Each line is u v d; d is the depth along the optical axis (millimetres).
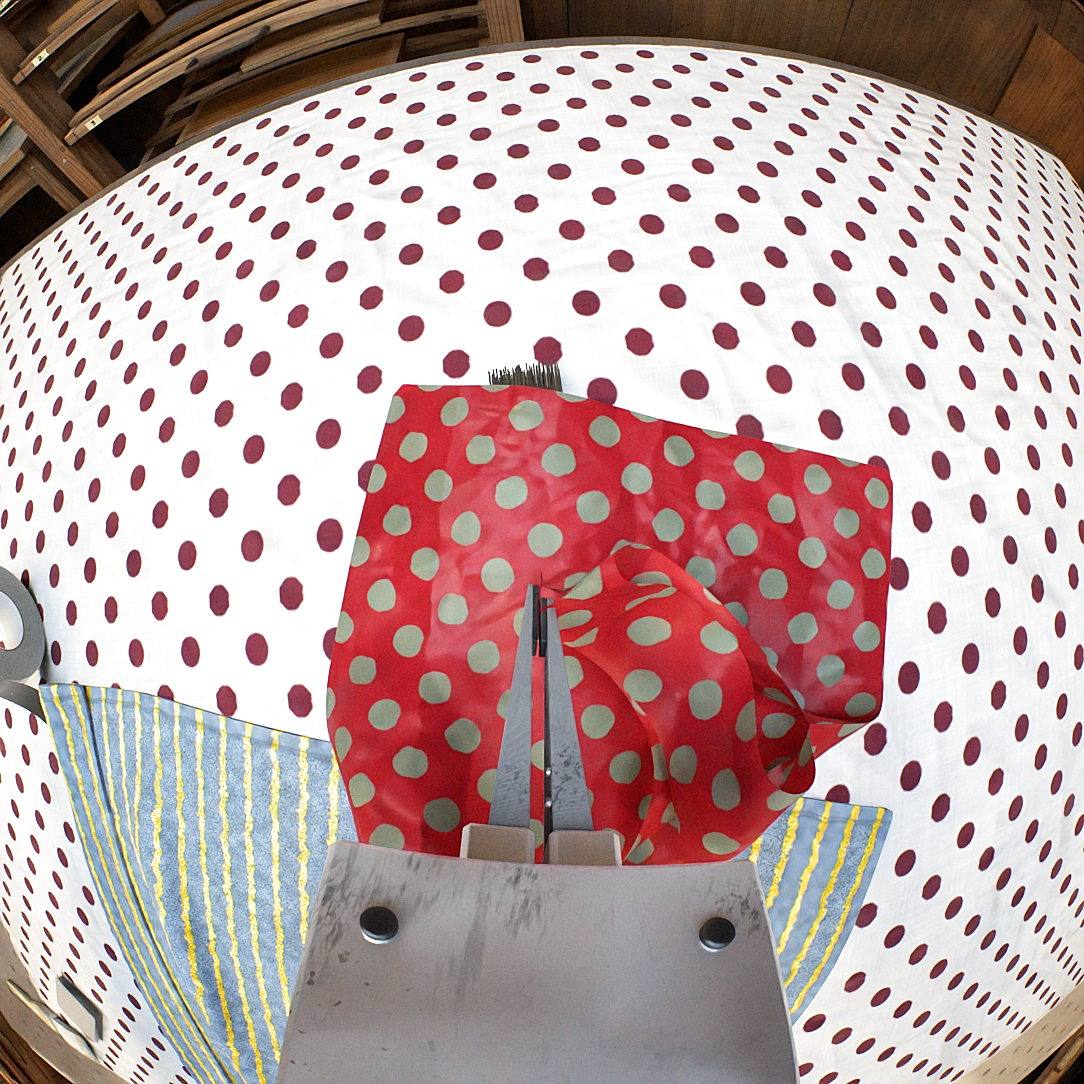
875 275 301
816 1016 219
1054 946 185
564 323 309
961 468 275
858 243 307
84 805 270
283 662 288
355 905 71
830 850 241
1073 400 273
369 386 312
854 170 320
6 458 342
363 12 539
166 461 317
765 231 312
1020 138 329
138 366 336
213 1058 226
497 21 412
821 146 326
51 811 281
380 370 313
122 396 333
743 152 327
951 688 253
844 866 238
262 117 382
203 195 366
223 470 312
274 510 304
